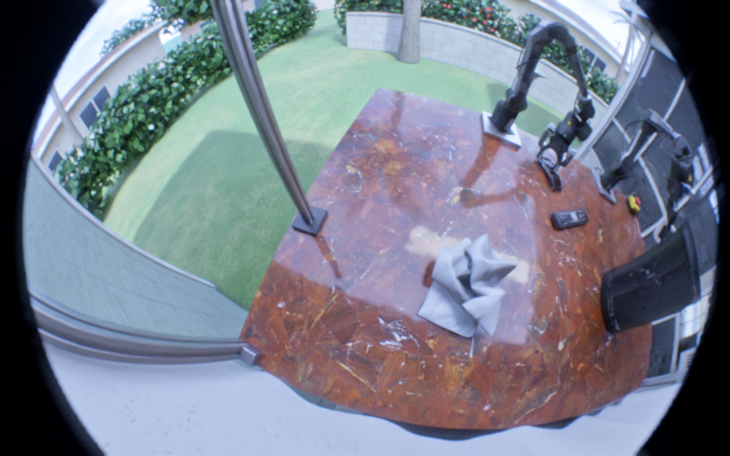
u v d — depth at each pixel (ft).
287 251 1.310
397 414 0.860
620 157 1.239
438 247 1.329
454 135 1.875
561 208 1.503
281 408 0.685
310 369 0.981
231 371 0.780
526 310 1.108
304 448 0.437
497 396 0.861
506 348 1.005
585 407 0.619
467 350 1.023
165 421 0.190
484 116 2.004
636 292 0.641
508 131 1.875
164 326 1.009
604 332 0.911
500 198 1.525
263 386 0.766
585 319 1.009
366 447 0.528
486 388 0.897
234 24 0.313
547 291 1.156
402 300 1.175
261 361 0.980
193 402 0.352
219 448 0.251
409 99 2.184
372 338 1.075
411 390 0.929
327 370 0.983
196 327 1.460
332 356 1.023
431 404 0.881
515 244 1.335
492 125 1.926
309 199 1.498
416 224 1.407
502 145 1.856
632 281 0.717
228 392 0.544
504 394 0.860
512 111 1.632
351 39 10.650
